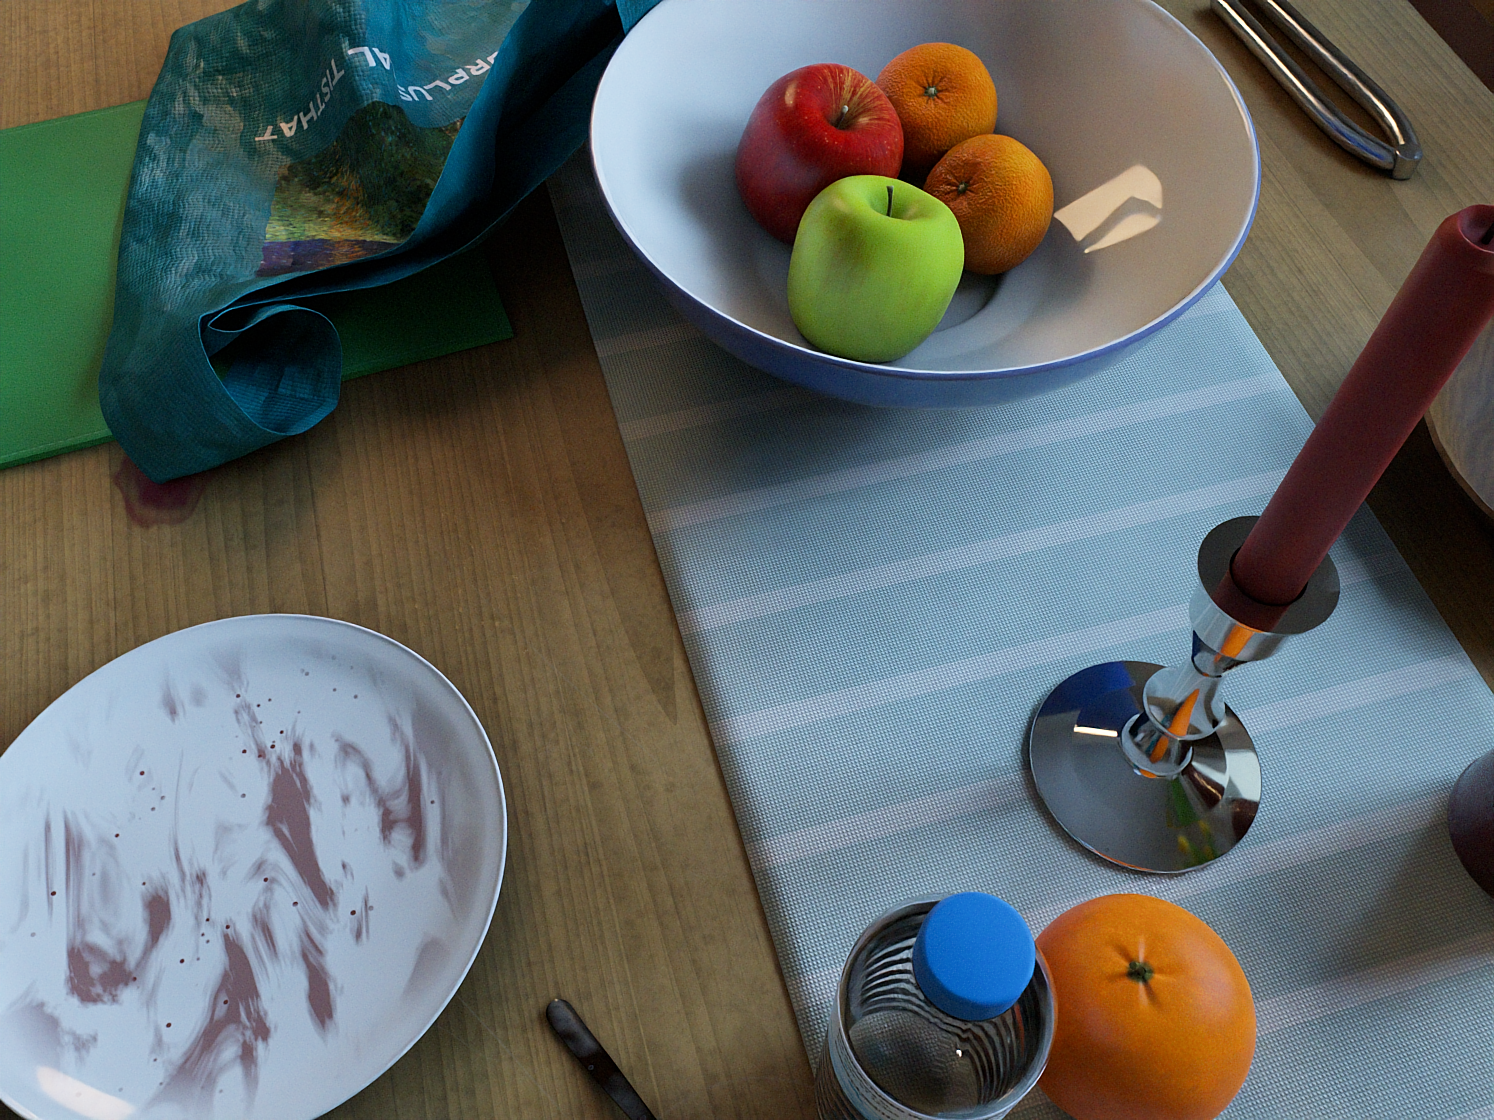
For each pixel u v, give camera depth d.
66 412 0.600
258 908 0.476
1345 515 0.354
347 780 0.503
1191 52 0.607
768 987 0.468
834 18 0.669
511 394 0.614
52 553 0.565
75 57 0.744
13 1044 0.442
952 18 0.669
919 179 0.668
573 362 0.625
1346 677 0.535
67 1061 0.442
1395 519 0.579
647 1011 0.464
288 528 0.573
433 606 0.552
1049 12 0.652
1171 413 0.609
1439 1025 0.462
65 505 0.578
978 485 0.587
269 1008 0.457
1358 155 0.701
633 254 0.540
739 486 0.585
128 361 0.583
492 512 0.578
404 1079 0.451
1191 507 0.580
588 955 0.474
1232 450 0.597
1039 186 0.603
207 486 0.584
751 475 0.588
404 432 0.601
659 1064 0.454
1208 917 0.482
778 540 0.569
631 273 0.654
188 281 0.610
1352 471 0.338
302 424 0.585
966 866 0.492
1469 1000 0.467
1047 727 0.517
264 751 0.509
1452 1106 0.448
